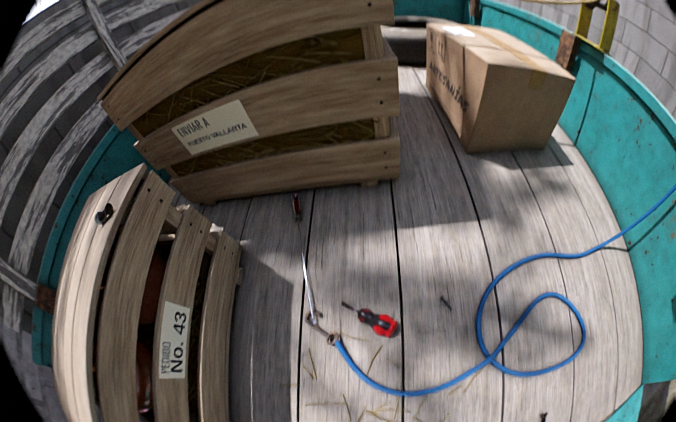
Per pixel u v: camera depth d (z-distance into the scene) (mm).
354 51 256
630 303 177
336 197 506
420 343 310
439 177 489
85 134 288
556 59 396
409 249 409
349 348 325
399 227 438
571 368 186
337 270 409
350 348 325
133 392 98
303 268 422
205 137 355
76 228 197
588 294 252
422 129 592
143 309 242
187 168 437
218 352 291
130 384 101
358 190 506
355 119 347
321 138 393
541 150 482
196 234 312
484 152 509
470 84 398
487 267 357
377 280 386
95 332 188
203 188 496
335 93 304
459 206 439
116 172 445
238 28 198
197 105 303
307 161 431
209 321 296
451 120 567
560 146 478
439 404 240
